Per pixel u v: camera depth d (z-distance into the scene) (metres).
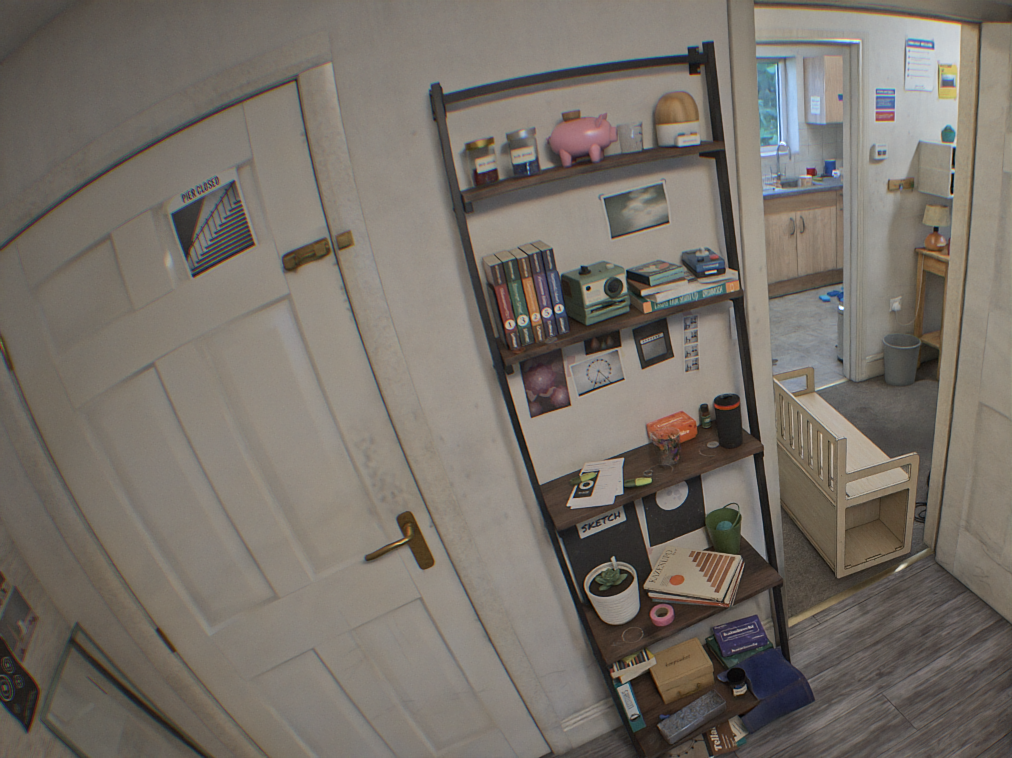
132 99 0.475
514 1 0.825
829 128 4.974
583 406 1.442
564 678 1.875
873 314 3.711
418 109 0.860
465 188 1.008
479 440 1.330
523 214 1.108
